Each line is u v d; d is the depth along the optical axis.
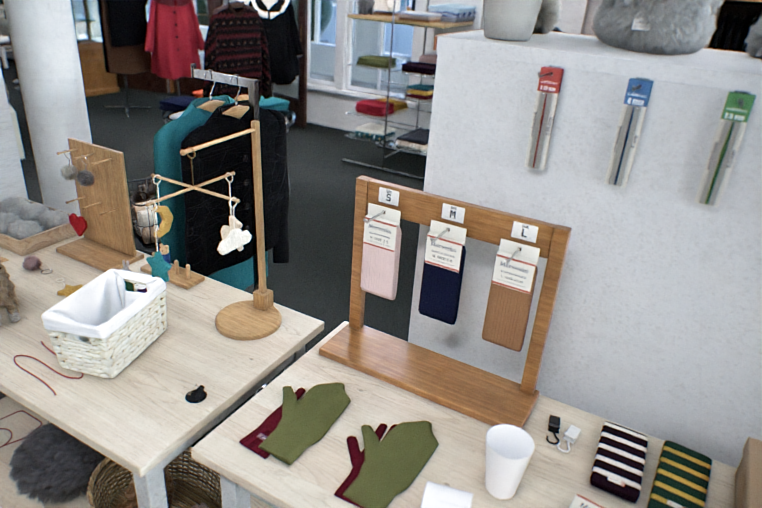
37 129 2.181
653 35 1.153
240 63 3.952
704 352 1.188
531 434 1.220
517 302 1.204
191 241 1.783
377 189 1.313
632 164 1.130
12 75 8.408
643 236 1.167
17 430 2.049
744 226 1.072
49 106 2.144
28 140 5.730
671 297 1.182
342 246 4.038
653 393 1.273
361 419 1.228
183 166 1.688
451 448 1.170
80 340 1.278
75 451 1.848
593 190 1.184
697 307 1.164
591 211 1.201
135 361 1.354
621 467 1.120
